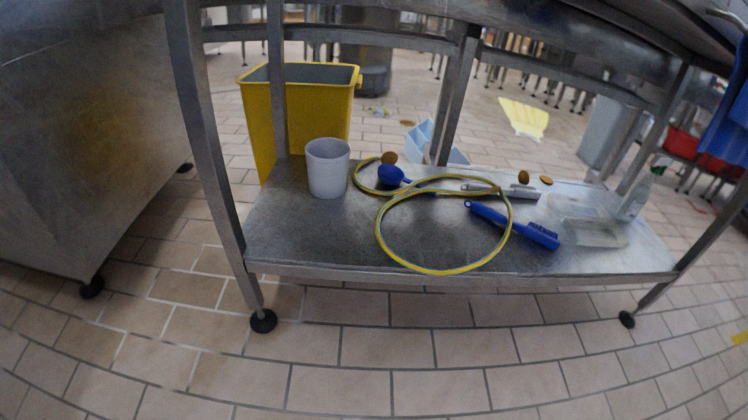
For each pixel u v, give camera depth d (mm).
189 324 700
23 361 457
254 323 726
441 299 878
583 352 752
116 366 556
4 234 447
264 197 693
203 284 807
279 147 817
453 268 587
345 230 637
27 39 296
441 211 726
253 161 1356
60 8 347
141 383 546
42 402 409
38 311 583
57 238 461
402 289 893
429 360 722
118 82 601
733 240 1396
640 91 868
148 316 688
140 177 769
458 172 885
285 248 578
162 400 531
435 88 2697
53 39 359
